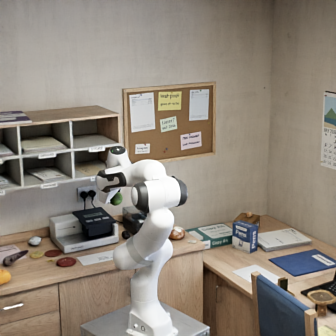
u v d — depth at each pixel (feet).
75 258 9.879
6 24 9.732
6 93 9.979
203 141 11.994
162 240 7.581
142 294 8.127
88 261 9.739
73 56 10.371
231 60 11.906
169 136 11.597
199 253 10.505
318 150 11.500
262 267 10.555
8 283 9.035
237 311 10.211
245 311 9.989
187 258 10.407
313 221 11.907
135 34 10.819
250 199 12.938
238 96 12.181
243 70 12.095
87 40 10.424
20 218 10.585
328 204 11.459
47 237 10.775
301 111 11.779
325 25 10.899
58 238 10.314
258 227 12.348
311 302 9.327
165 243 8.161
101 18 10.454
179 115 11.596
